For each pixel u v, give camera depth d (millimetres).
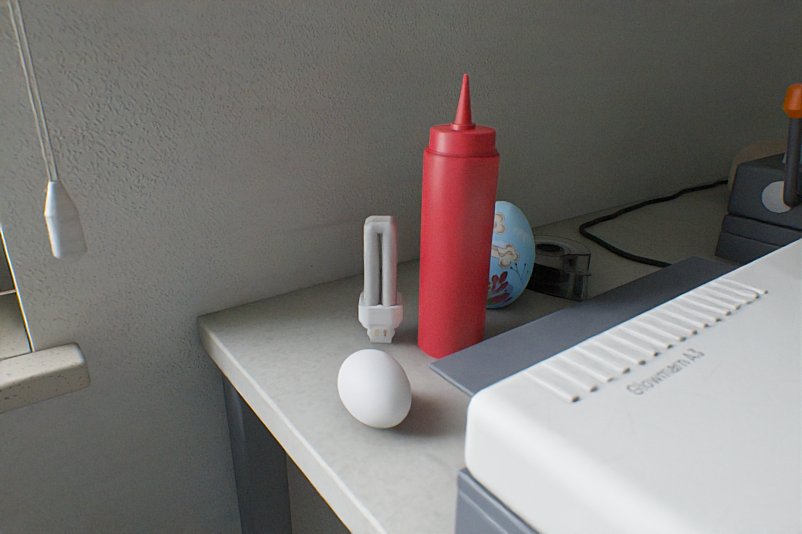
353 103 522
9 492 443
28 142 379
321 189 530
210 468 552
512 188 696
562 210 774
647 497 176
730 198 604
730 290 325
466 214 375
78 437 462
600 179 807
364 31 506
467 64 591
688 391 230
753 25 941
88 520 490
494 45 605
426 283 408
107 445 480
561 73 685
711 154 994
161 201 444
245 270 508
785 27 1016
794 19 1028
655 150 874
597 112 754
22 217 390
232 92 451
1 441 427
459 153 363
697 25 837
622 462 190
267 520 532
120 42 393
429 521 280
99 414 467
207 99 441
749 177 583
